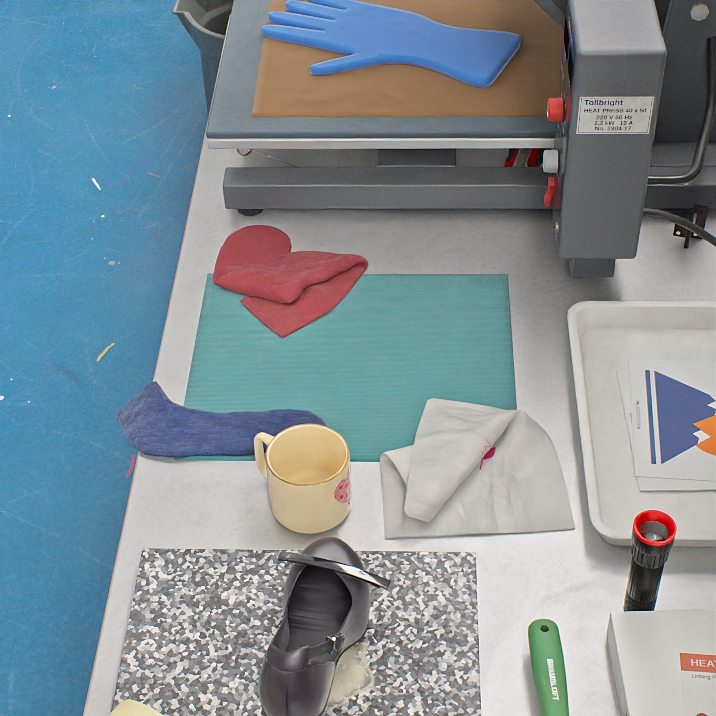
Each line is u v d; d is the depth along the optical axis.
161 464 1.387
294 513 1.289
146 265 2.876
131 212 3.013
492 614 1.241
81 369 2.648
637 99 1.362
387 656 1.188
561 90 1.466
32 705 2.101
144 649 1.200
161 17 3.639
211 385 1.468
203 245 1.646
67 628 2.204
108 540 2.335
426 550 1.297
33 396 2.597
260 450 1.336
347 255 1.600
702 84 1.631
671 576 1.267
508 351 1.494
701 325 1.511
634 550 1.171
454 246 1.632
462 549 1.297
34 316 2.767
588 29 1.356
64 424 2.541
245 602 1.234
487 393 1.448
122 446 2.496
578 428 1.408
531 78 1.650
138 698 1.164
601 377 1.459
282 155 1.780
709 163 1.657
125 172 3.125
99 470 2.454
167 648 1.200
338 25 1.734
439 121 1.589
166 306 2.778
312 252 1.617
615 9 1.383
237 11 1.790
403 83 1.650
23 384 2.622
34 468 2.462
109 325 2.740
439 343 1.507
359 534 1.313
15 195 3.071
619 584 1.262
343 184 1.646
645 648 1.170
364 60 1.670
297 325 1.532
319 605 1.218
